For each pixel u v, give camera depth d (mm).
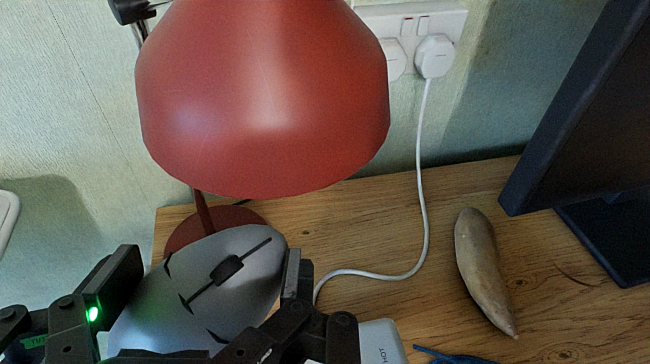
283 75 136
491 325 478
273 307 485
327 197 611
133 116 526
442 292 506
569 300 504
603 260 533
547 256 549
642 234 563
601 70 316
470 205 608
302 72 138
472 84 620
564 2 545
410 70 530
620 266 525
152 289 178
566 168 412
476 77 611
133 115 525
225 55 134
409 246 553
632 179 476
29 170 553
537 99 679
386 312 485
